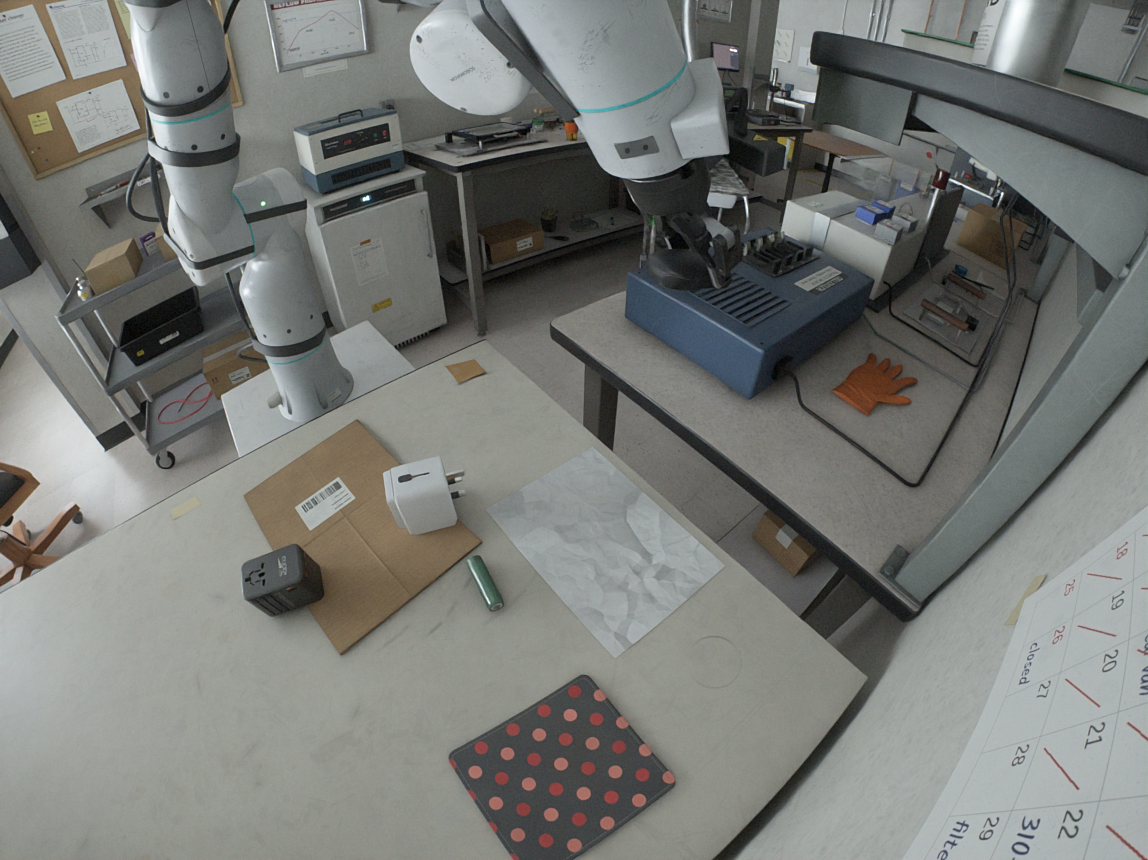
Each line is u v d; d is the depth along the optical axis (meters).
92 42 1.001
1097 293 0.244
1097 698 0.109
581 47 0.238
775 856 0.251
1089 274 0.288
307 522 0.553
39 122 1.019
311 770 0.346
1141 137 0.156
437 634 0.466
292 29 1.466
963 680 0.235
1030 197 0.244
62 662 0.368
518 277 2.857
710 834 0.319
